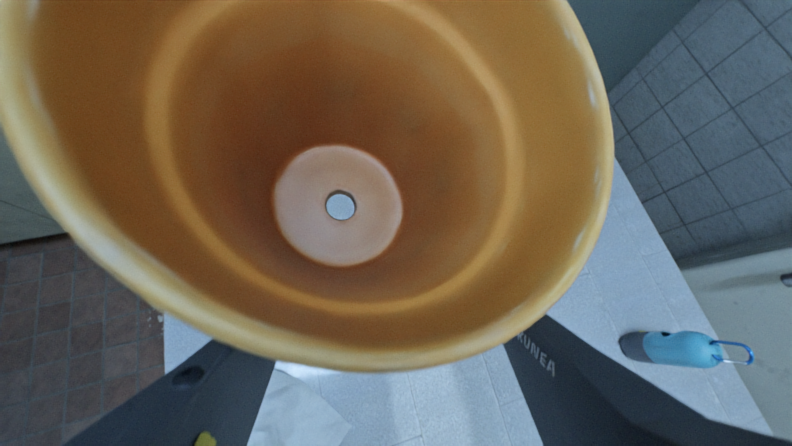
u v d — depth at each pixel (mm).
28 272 1047
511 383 408
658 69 1104
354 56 130
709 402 436
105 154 55
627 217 533
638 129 1219
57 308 1021
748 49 870
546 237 88
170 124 79
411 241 163
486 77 120
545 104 105
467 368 407
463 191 139
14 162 701
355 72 138
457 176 145
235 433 74
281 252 133
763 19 830
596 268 488
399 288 105
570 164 95
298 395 366
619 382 63
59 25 51
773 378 513
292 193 167
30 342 977
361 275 147
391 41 124
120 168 58
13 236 958
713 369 454
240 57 102
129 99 68
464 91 127
